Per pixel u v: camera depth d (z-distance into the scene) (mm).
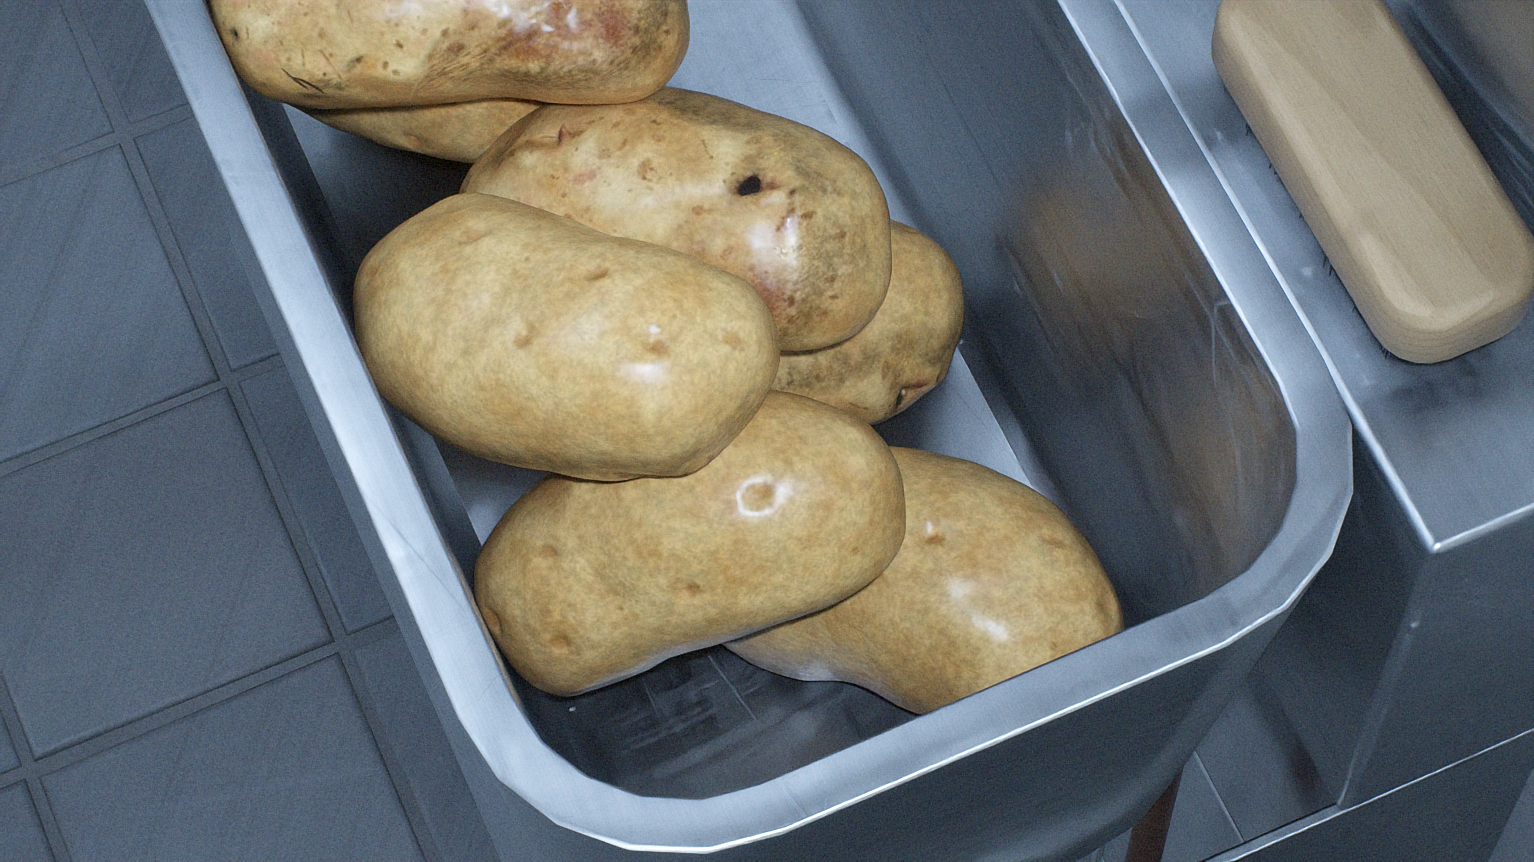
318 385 764
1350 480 751
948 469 854
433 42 802
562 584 810
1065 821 820
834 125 961
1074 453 893
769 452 792
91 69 1848
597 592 809
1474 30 748
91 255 1795
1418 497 749
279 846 1652
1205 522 826
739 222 810
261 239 780
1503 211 741
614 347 752
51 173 1817
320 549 1720
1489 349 764
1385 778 865
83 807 1662
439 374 773
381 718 1681
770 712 884
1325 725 859
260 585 1712
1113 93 795
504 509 910
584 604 810
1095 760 778
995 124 869
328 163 957
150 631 1701
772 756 879
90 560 1718
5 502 1733
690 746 880
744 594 798
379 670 1692
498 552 823
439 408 778
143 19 1860
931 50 894
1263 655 885
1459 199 742
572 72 806
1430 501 748
